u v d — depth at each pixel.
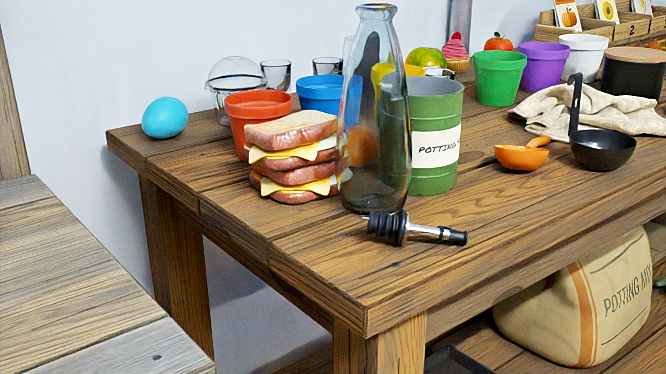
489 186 0.772
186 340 0.530
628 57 1.020
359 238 0.652
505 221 0.685
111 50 1.005
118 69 1.022
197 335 1.102
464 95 1.154
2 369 0.499
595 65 1.212
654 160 0.847
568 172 0.811
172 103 0.924
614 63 1.039
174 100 0.931
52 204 0.783
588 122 0.961
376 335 0.598
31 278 0.624
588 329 1.286
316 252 0.626
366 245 0.638
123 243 1.121
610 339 1.315
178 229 1.014
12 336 0.538
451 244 0.638
